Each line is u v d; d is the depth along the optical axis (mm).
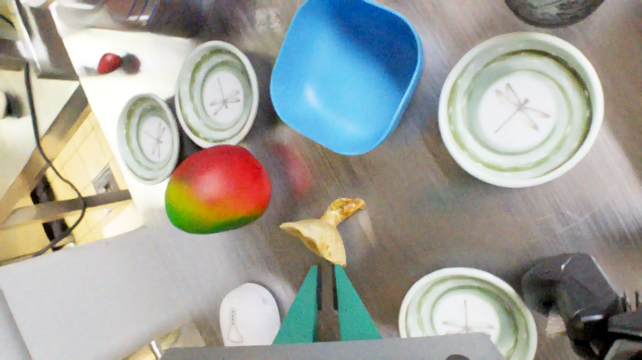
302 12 265
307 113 305
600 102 210
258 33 332
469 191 274
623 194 230
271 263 367
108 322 482
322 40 294
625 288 237
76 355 434
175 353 102
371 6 245
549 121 236
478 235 276
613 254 238
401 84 277
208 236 399
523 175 240
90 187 1969
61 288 456
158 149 400
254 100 318
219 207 296
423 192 290
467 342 100
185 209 291
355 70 293
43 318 425
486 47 233
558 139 234
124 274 531
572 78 222
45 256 466
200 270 413
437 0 262
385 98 285
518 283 268
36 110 574
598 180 236
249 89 334
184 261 423
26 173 650
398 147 293
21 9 464
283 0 316
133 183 442
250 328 344
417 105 281
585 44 227
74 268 480
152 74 400
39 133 580
